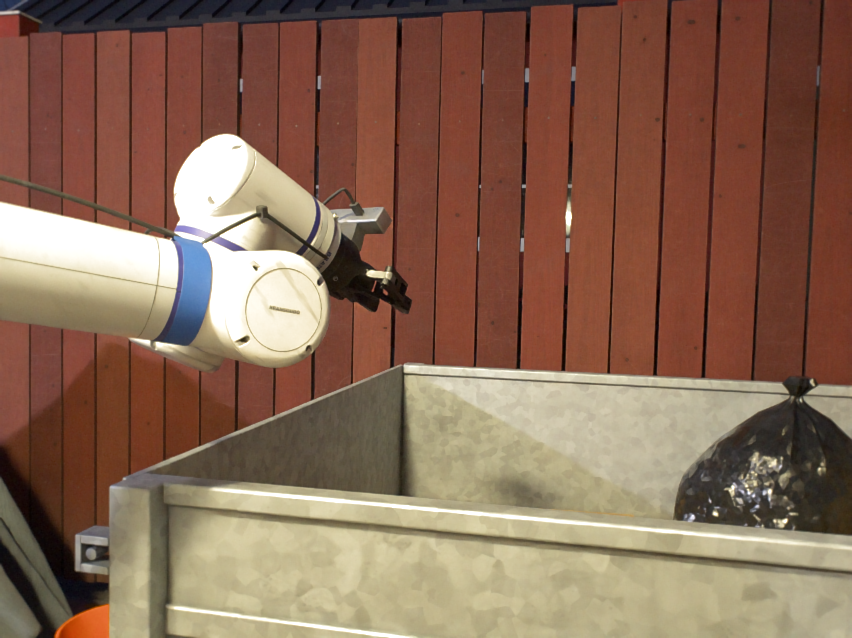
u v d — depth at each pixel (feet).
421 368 5.790
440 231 6.787
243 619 2.361
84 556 2.400
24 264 1.749
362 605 2.297
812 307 6.149
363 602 2.296
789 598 2.029
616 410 5.512
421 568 2.251
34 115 7.645
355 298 3.305
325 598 2.323
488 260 6.707
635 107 6.374
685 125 6.298
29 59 7.654
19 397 7.844
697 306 6.343
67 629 5.244
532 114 6.563
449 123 6.725
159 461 7.518
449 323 6.808
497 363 6.731
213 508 2.359
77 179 7.571
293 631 2.326
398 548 2.264
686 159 6.309
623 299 6.467
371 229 3.097
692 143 6.292
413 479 5.872
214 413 7.363
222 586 2.398
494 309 6.715
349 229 3.113
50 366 7.739
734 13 6.171
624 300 6.466
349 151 6.939
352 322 7.014
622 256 6.453
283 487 2.371
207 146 2.573
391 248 6.896
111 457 7.634
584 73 6.455
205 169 2.523
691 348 6.369
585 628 2.152
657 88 6.329
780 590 2.033
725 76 6.208
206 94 7.228
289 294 2.082
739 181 6.221
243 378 7.275
